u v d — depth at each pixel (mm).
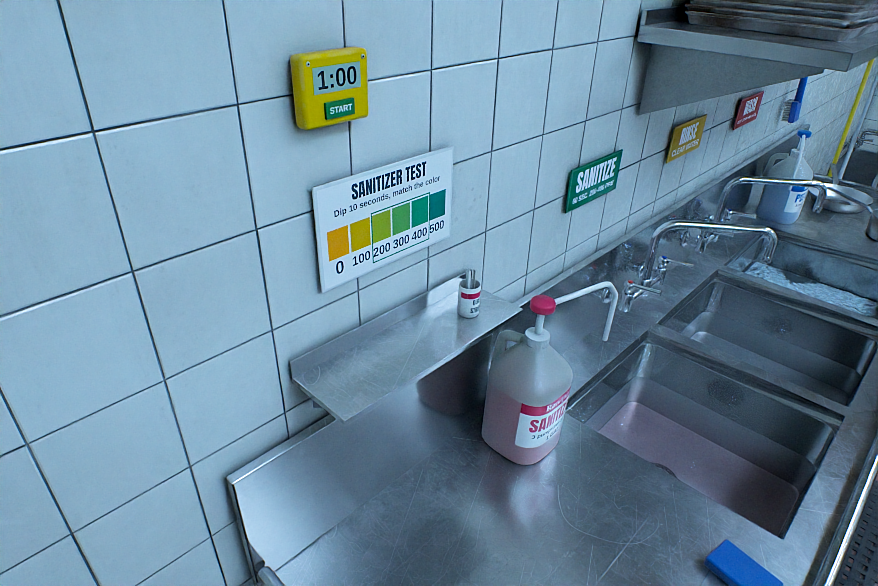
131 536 762
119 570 769
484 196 1045
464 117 924
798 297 1780
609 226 1487
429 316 1002
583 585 964
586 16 1059
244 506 858
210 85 612
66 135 535
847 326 1708
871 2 1111
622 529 1059
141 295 647
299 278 805
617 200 1462
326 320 874
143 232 620
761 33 1140
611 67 1193
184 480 792
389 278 942
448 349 923
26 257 546
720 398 1540
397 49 774
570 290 1396
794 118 2198
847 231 2213
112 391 664
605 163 1309
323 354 880
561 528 1059
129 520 750
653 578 976
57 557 692
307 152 734
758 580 951
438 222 958
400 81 799
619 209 1492
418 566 989
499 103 974
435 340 942
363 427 999
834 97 2905
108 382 656
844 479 1166
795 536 1050
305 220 773
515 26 929
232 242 705
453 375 1151
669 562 1003
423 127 866
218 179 660
